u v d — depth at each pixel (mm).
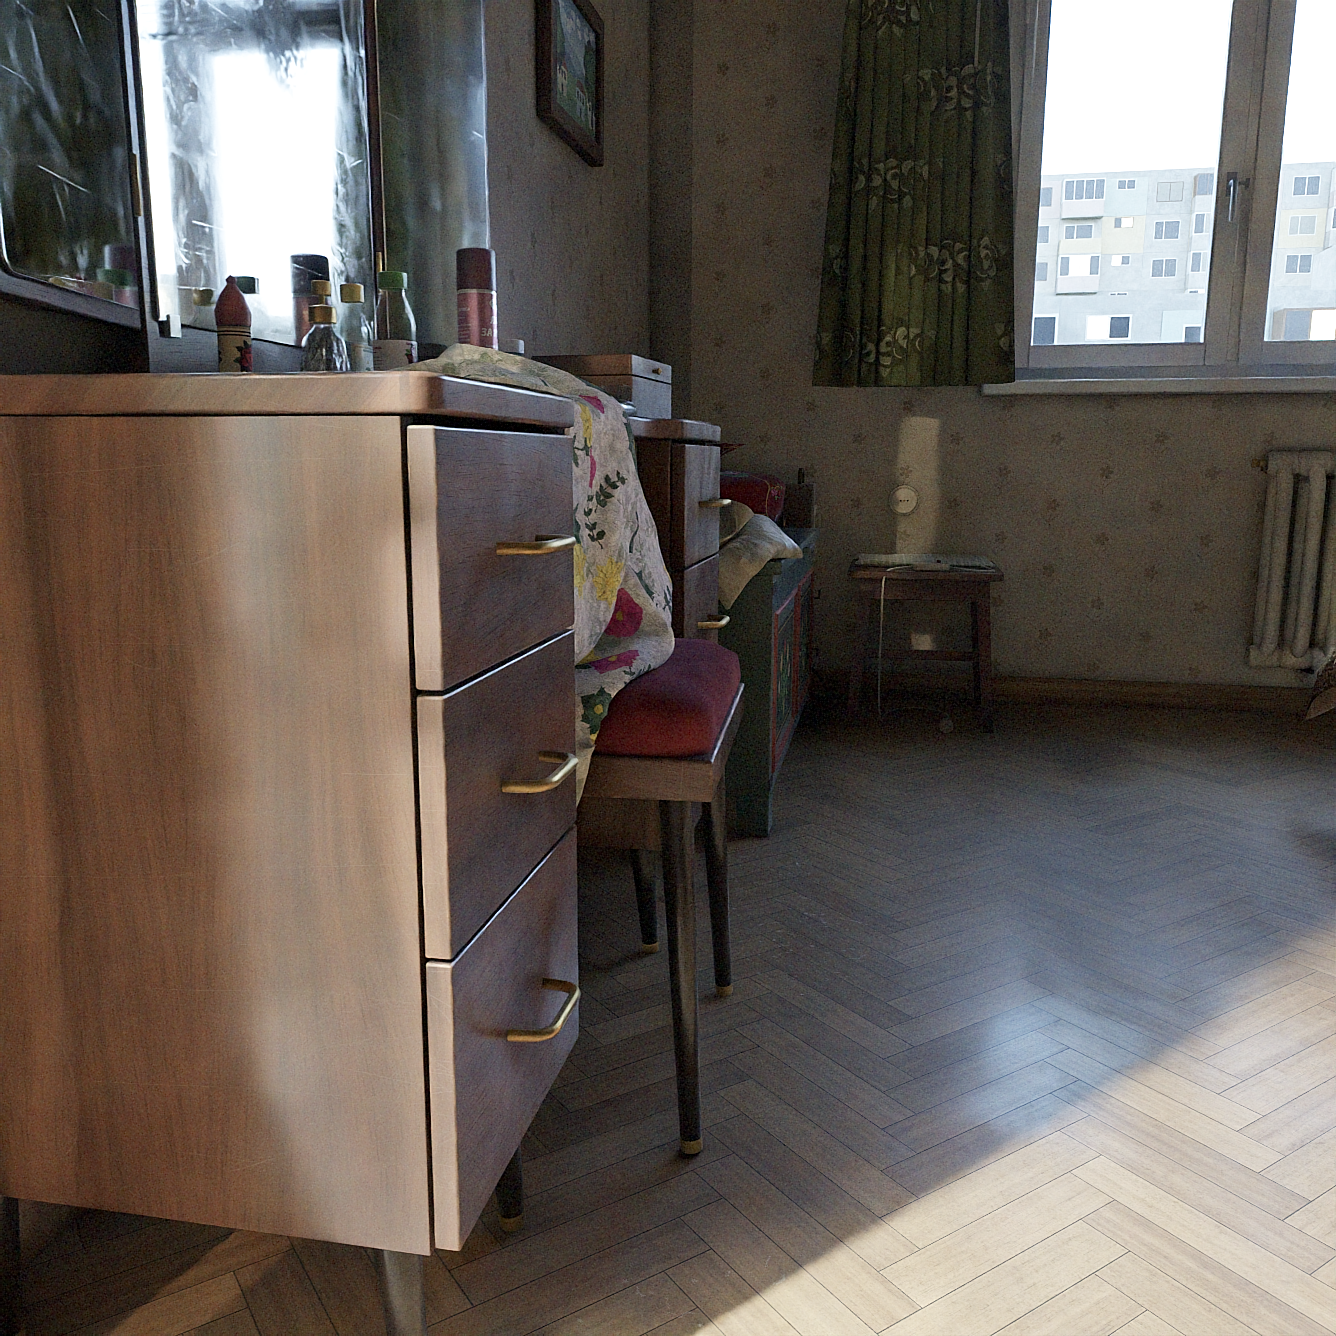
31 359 957
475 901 749
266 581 689
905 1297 937
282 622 692
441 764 690
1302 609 2943
